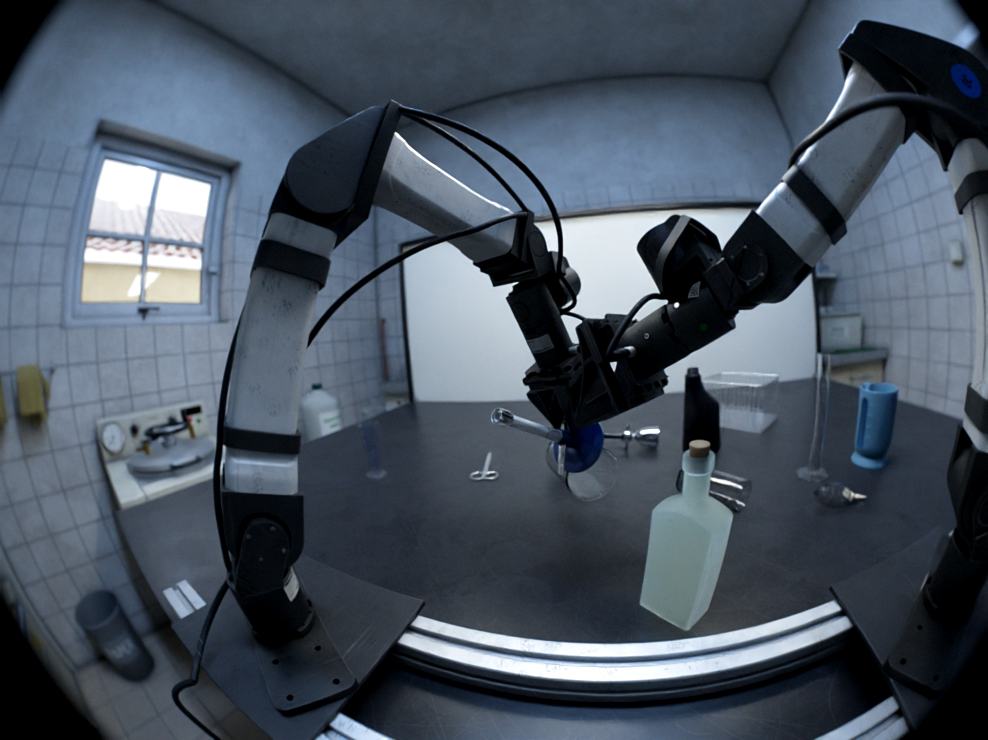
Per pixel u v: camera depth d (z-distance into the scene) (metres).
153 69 0.478
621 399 0.311
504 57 1.651
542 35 1.444
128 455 0.581
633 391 0.300
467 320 1.397
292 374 0.197
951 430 0.206
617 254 1.209
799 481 0.370
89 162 0.385
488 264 0.399
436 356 1.448
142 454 0.541
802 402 0.736
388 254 2.414
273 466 0.175
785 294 0.206
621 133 1.873
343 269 2.093
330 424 1.486
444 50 1.526
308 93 1.569
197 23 0.565
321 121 1.748
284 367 0.193
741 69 1.426
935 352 0.544
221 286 1.241
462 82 1.886
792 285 0.196
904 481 0.212
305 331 0.206
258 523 0.152
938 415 0.284
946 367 0.466
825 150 0.127
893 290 0.834
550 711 0.138
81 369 0.459
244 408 0.169
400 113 0.230
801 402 0.738
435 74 1.756
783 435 0.562
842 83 0.713
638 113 1.821
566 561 0.344
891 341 0.880
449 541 0.406
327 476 0.626
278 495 0.172
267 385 0.183
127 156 0.593
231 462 0.154
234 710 0.288
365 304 2.326
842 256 1.256
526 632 0.233
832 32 0.542
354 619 0.200
